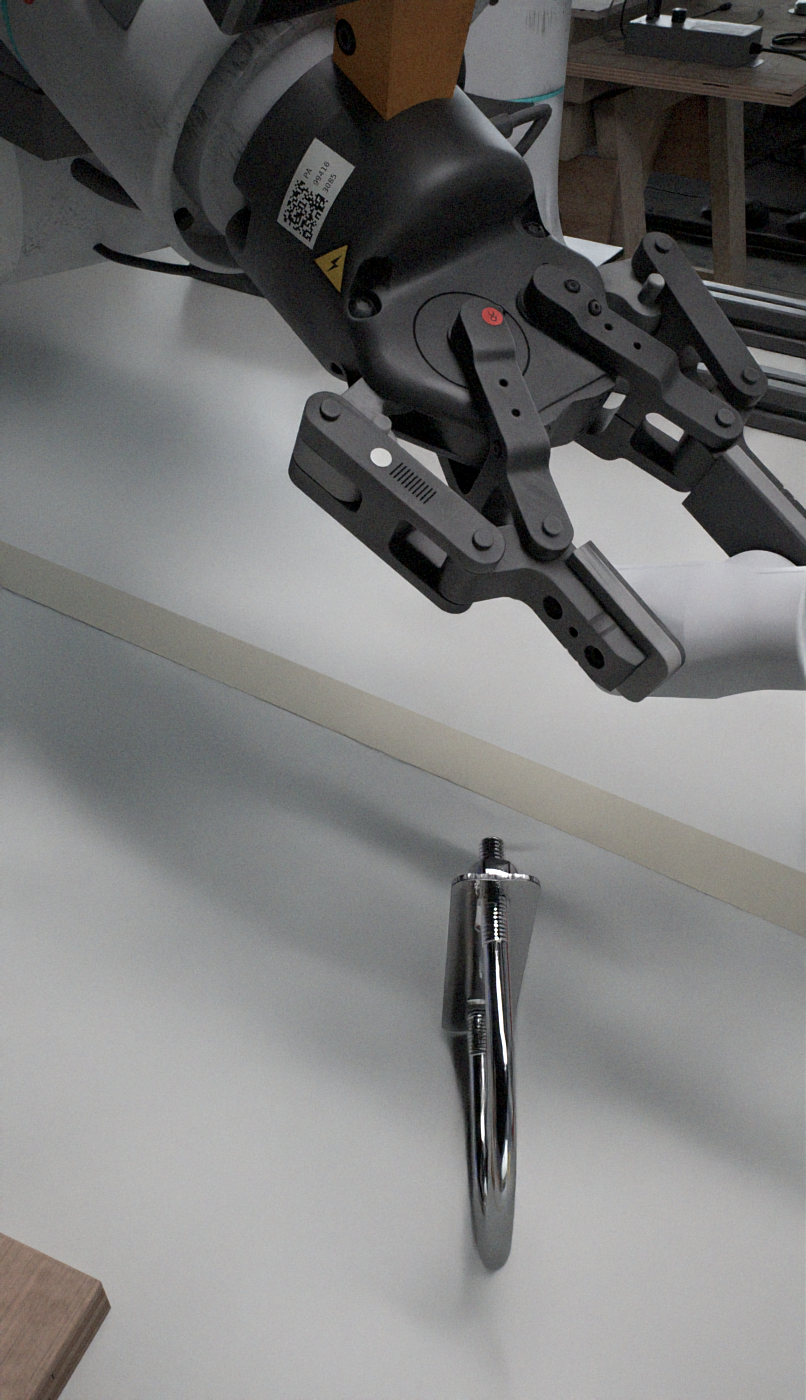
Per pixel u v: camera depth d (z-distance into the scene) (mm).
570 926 424
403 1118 364
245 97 286
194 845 453
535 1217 341
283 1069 377
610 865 448
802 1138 361
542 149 778
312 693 527
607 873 444
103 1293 311
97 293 901
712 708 522
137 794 475
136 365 801
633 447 310
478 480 282
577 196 1918
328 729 508
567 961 412
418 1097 370
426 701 524
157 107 280
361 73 270
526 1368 310
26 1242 334
